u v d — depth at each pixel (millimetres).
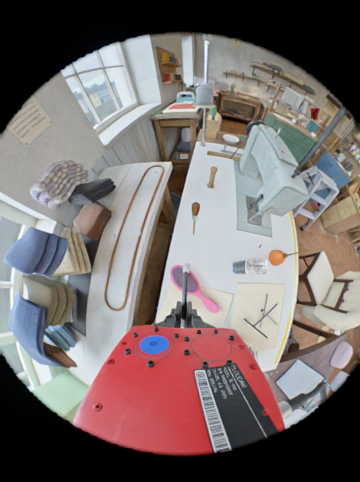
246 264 274
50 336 147
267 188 251
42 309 133
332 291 500
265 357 263
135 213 364
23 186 122
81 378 182
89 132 282
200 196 459
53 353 105
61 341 170
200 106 282
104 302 290
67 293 222
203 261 389
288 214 419
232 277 368
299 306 910
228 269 376
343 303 310
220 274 374
